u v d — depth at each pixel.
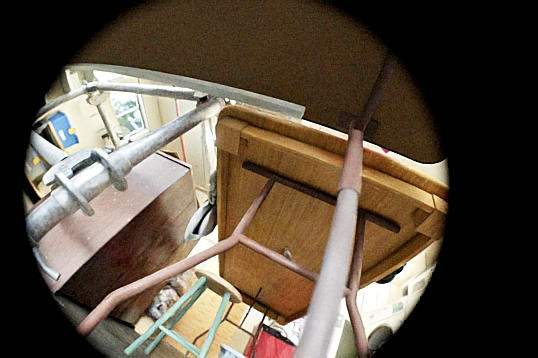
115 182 0.401
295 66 0.387
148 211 0.890
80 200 0.313
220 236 1.051
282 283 1.164
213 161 4.665
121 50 0.591
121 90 0.955
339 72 0.352
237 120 0.570
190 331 1.857
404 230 0.514
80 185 0.335
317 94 0.402
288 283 1.122
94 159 0.387
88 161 0.425
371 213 0.543
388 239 0.564
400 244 0.550
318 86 0.390
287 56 0.382
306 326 0.130
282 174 0.628
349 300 0.364
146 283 0.340
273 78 0.427
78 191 0.310
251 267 1.242
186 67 0.521
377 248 0.611
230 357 0.835
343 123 0.408
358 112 0.380
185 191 1.116
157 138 0.471
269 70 0.420
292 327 1.868
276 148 0.512
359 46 0.303
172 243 1.233
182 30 0.451
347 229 0.185
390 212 0.507
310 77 0.387
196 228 0.912
